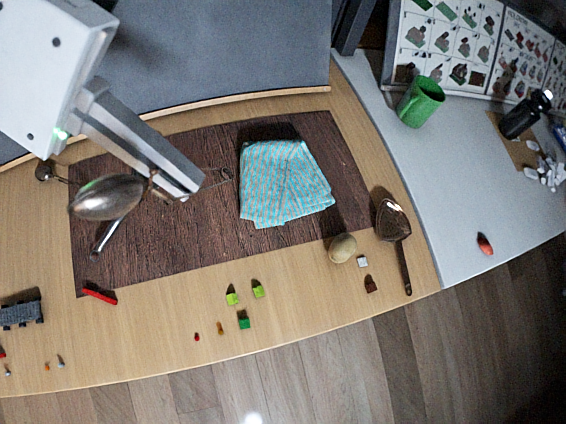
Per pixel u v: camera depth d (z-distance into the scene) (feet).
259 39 1.347
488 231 1.460
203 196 1.482
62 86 0.415
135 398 3.496
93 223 1.452
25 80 0.404
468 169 1.567
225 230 1.439
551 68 1.357
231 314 1.354
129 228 1.444
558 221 1.502
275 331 1.336
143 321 1.346
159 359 1.306
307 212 1.420
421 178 1.533
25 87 0.417
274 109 1.629
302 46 1.408
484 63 1.473
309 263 1.409
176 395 3.512
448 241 1.440
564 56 1.176
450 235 1.449
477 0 1.022
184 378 3.563
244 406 3.481
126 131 0.516
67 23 0.312
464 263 1.409
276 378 3.562
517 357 3.500
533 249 3.976
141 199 0.523
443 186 1.525
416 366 3.554
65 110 0.494
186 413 3.460
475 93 1.713
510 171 1.588
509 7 0.978
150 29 1.192
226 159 1.533
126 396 3.499
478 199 1.513
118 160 1.539
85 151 1.568
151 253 1.414
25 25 0.307
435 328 3.673
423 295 1.368
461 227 1.462
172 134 1.584
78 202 0.414
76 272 1.392
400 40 1.384
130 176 0.457
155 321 1.346
